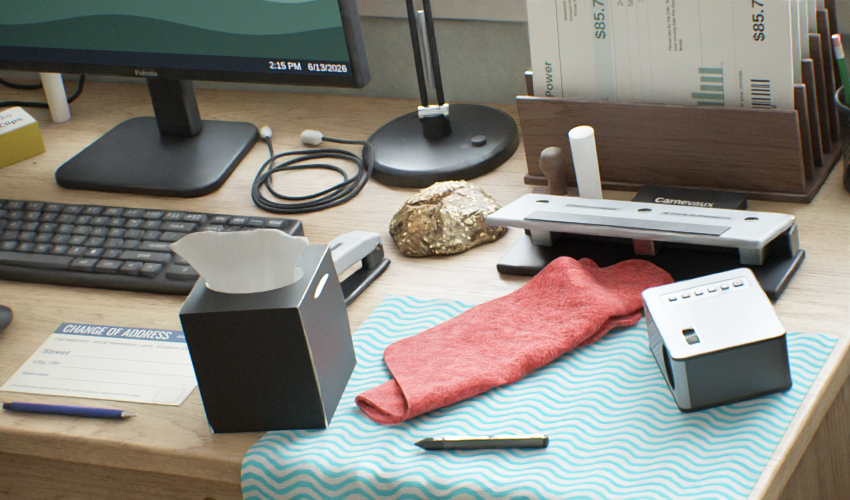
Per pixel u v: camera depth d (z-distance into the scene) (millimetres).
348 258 2413
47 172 2806
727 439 2108
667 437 2126
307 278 2212
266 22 2631
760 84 2434
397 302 2410
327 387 2230
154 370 2373
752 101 2444
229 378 2222
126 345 2425
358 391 2276
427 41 2649
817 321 2252
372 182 2647
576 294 2297
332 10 2586
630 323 2291
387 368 2304
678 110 2458
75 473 2363
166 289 2499
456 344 2292
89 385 2369
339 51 2609
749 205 2463
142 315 2475
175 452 2244
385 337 2355
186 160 2744
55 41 2774
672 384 2176
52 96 2903
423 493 2126
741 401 2155
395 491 2138
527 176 2577
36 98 2995
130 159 2771
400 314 2388
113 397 2341
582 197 2470
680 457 2097
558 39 2518
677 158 2487
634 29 2475
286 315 2175
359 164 2670
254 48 2656
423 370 2262
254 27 2642
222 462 2222
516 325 2298
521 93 2769
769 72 2425
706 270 2341
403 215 2506
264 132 2777
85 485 2365
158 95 2785
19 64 2817
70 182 2750
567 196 2506
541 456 2133
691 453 2099
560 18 2509
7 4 2777
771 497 2054
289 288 2202
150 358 2394
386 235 2537
